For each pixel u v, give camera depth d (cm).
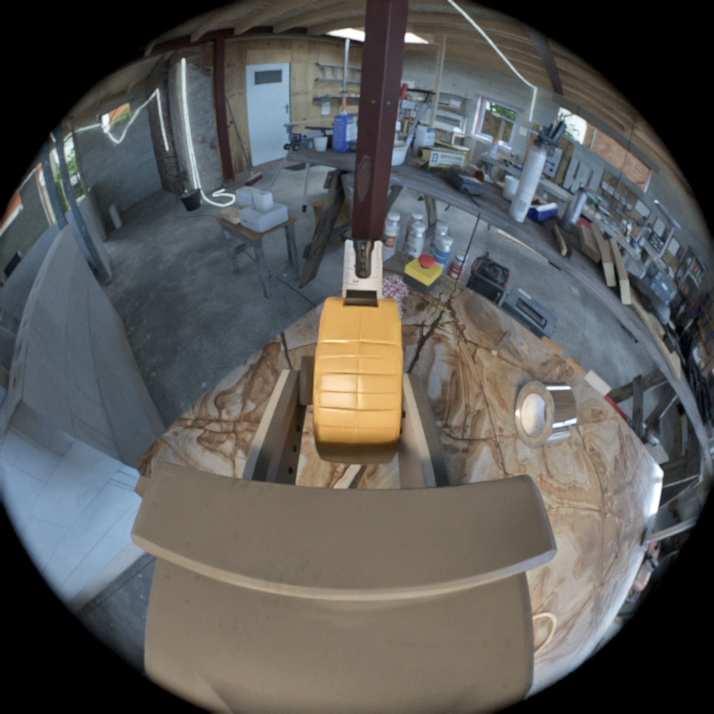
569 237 75.3
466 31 79.5
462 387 48.8
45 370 28.9
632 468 35.9
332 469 39.7
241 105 238.5
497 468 39.9
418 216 94.8
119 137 181.3
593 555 26.1
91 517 40.1
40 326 30.7
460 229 239.1
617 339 174.5
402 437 9.7
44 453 22.8
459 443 42.6
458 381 49.5
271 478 6.4
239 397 45.5
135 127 193.6
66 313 52.6
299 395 9.9
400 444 10.0
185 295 169.1
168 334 148.7
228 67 158.1
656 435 53.6
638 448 38.8
